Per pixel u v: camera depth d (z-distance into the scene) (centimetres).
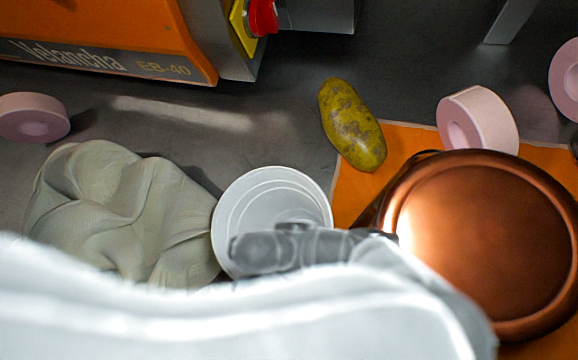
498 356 24.3
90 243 27.2
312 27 30.8
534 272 13.0
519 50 29.4
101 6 25.2
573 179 25.9
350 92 28.7
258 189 22.5
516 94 28.6
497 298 13.0
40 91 42.3
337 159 30.9
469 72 30.0
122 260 25.6
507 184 13.9
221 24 24.3
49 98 35.7
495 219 13.7
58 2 26.4
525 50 29.3
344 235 10.4
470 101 22.8
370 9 34.0
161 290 25.5
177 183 30.1
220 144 34.2
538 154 26.9
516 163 14.0
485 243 13.6
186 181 30.6
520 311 12.8
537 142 27.2
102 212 26.2
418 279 6.4
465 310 5.3
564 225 13.1
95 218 25.7
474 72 29.9
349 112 27.9
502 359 24.2
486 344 5.1
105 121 38.6
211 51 27.7
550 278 12.8
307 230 10.7
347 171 30.3
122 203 30.1
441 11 32.1
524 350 24.0
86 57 32.7
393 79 31.5
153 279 25.6
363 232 10.5
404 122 30.2
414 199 14.7
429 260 13.9
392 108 30.9
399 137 29.9
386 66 32.0
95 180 32.4
